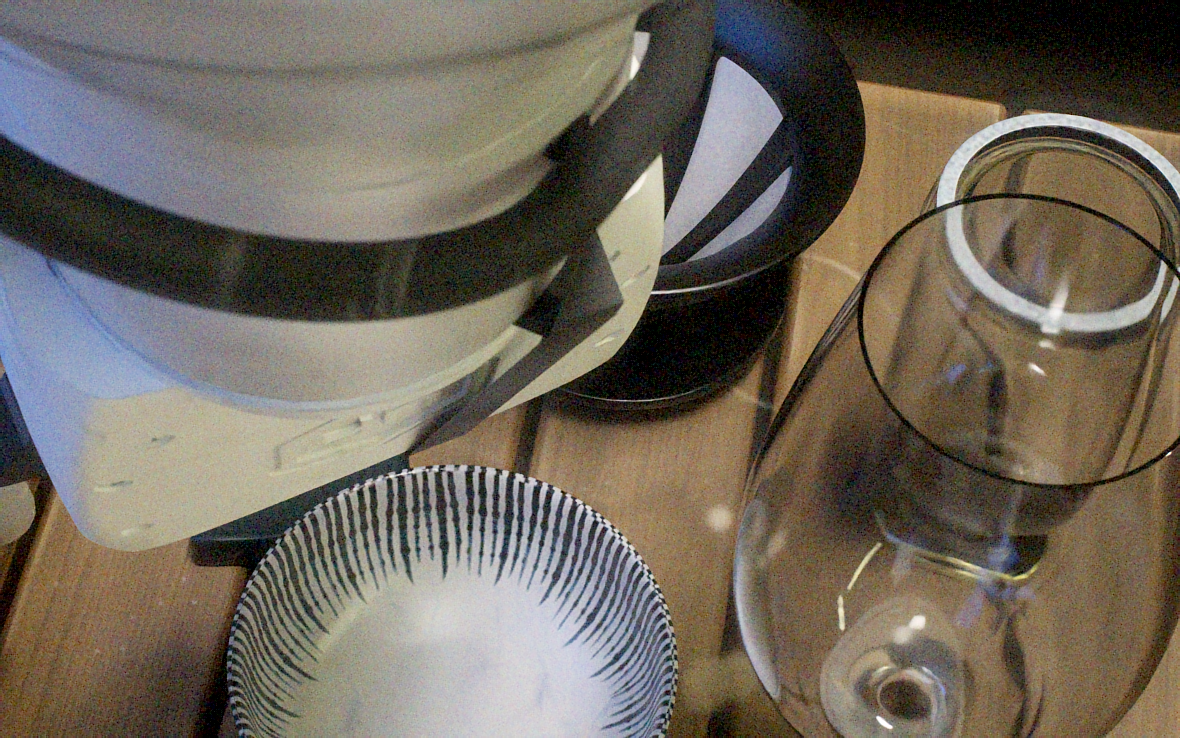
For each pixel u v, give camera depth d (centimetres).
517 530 56.3
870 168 66.4
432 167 19.9
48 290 28.7
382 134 18.4
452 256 19.6
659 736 51.2
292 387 26.7
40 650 57.1
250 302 18.3
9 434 36.8
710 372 60.1
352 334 24.4
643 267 33.1
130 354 28.3
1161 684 56.9
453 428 36.5
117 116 19.0
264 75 15.5
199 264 17.8
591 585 55.8
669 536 59.2
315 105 17.0
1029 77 190.5
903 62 191.2
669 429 61.2
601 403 59.5
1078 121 49.2
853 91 57.1
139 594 58.1
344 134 18.2
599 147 21.2
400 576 56.9
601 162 21.0
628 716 54.5
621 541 54.1
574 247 20.7
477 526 56.5
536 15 12.5
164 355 26.9
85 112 19.4
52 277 28.7
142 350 27.3
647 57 22.8
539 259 20.2
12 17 13.5
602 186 20.9
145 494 33.2
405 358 26.0
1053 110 188.4
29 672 56.8
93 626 57.6
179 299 18.0
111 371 28.5
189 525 36.6
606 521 54.4
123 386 28.5
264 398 28.1
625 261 32.0
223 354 25.5
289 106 17.1
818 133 57.0
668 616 53.0
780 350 63.0
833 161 56.1
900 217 65.4
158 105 17.6
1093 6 195.3
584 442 60.8
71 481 31.9
